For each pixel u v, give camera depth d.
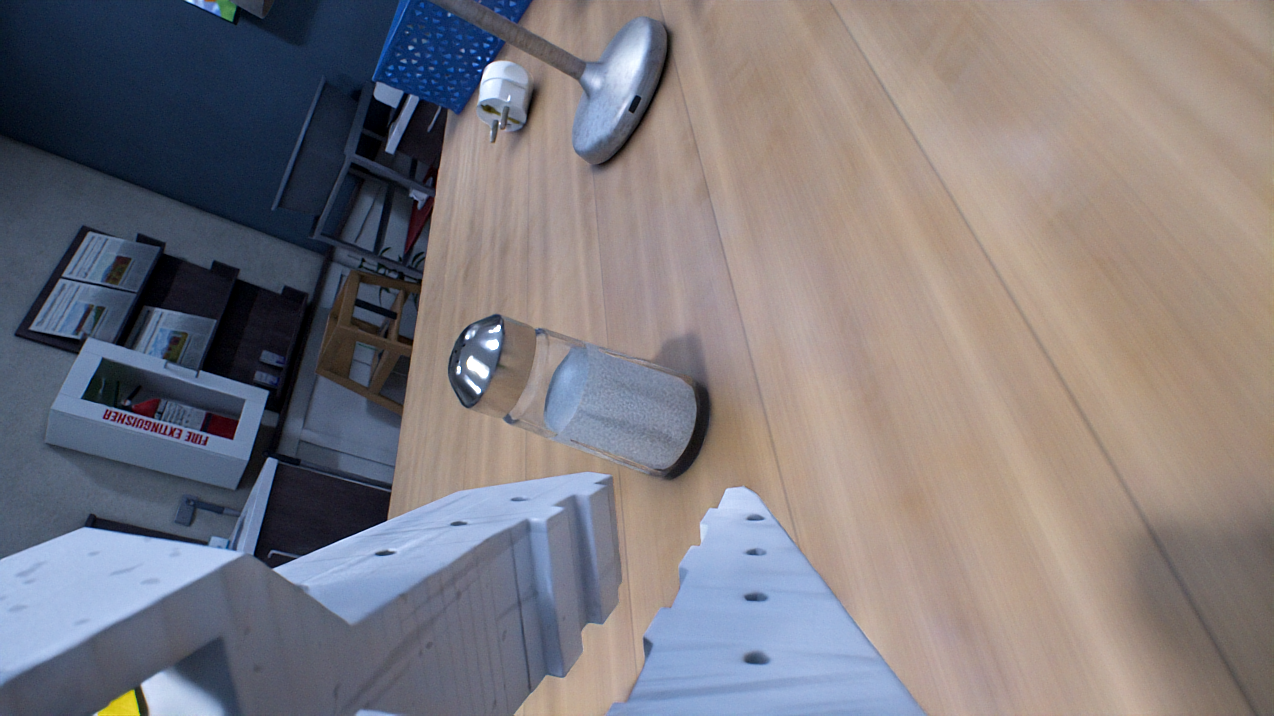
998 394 0.197
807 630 0.057
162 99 3.351
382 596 0.065
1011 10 0.236
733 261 0.328
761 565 0.070
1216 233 0.163
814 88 0.317
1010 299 0.203
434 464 0.610
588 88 0.487
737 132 0.361
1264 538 0.139
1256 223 0.157
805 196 0.298
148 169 3.584
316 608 0.055
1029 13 0.229
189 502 2.814
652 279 0.387
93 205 3.436
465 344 0.272
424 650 0.068
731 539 0.077
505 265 0.619
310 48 3.254
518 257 0.596
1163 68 0.186
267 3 0.444
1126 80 0.194
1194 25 0.182
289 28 3.187
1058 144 0.206
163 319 3.238
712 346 0.320
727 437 0.291
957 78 0.247
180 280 3.430
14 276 3.029
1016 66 0.227
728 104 0.378
